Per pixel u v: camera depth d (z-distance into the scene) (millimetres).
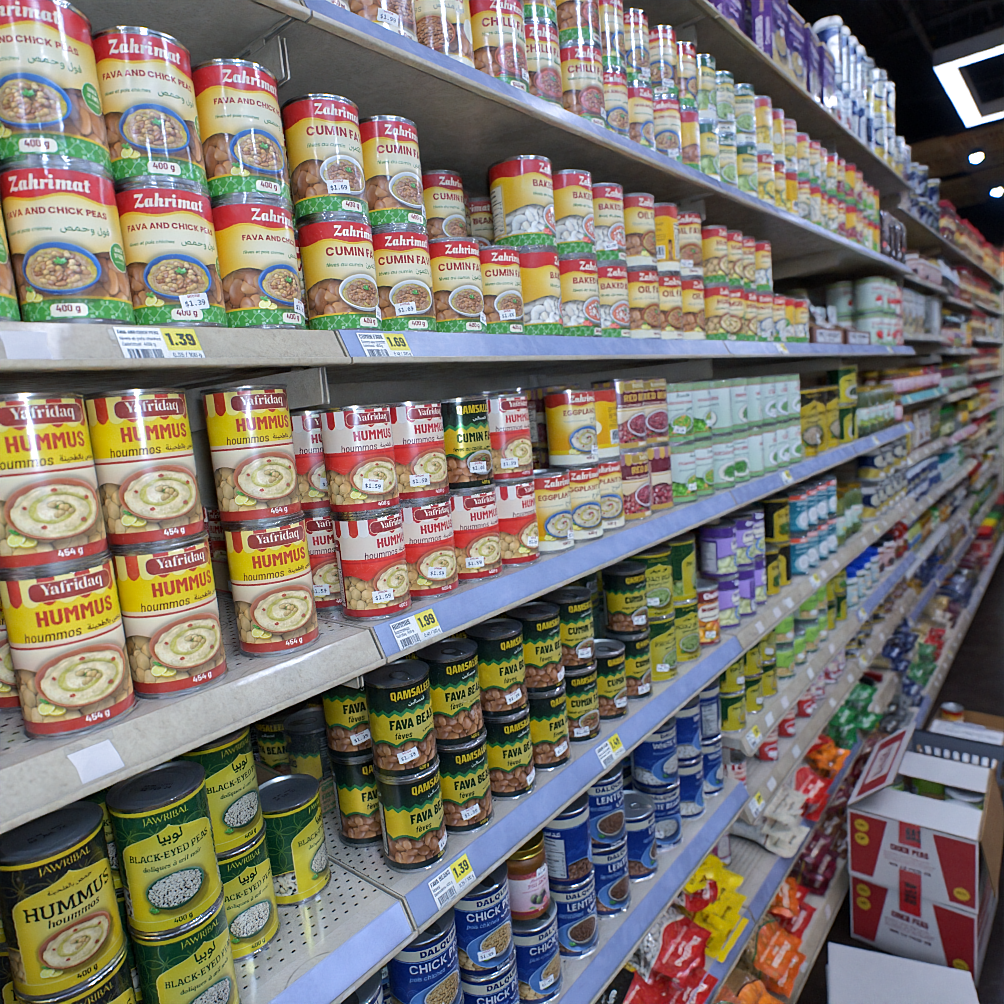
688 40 1287
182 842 560
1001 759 2286
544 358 872
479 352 793
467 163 1034
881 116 2334
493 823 856
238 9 603
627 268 1136
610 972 1039
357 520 708
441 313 806
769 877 1598
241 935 669
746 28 1577
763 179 1540
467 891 783
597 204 1055
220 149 589
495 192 928
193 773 596
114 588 532
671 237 1205
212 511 896
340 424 695
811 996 1691
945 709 2808
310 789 766
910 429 2680
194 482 574
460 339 780
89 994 516
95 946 520
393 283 739
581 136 937
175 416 555
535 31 921
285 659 628
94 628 509
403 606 738
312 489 756
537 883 949
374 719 762
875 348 2253
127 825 546
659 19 1266
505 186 914
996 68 6718
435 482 775
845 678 2071
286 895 738
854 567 2238
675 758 1257
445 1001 805
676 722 1320
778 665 1719
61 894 502
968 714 2835
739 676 1475
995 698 3099
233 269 603
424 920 741
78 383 722
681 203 1345
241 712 578
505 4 852
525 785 908
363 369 898
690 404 1268
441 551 785
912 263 3095
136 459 536
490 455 845
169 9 595
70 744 492
